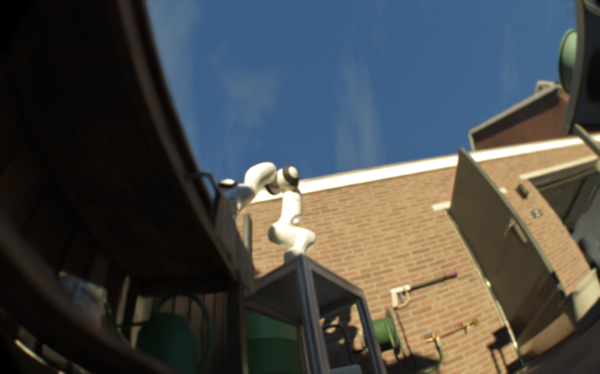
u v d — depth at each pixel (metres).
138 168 0.663
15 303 0.192
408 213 3.003
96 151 0.594
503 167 3.371
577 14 0.322
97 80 0.471
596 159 3.256
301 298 0.869
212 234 0.808
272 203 3.377
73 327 0.223
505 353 1.622
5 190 0.361
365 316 1.126
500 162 3.461
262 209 3.325
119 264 0.921
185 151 0.661
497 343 1.719
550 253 2.202
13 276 0.144
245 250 0.868
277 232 1.358
